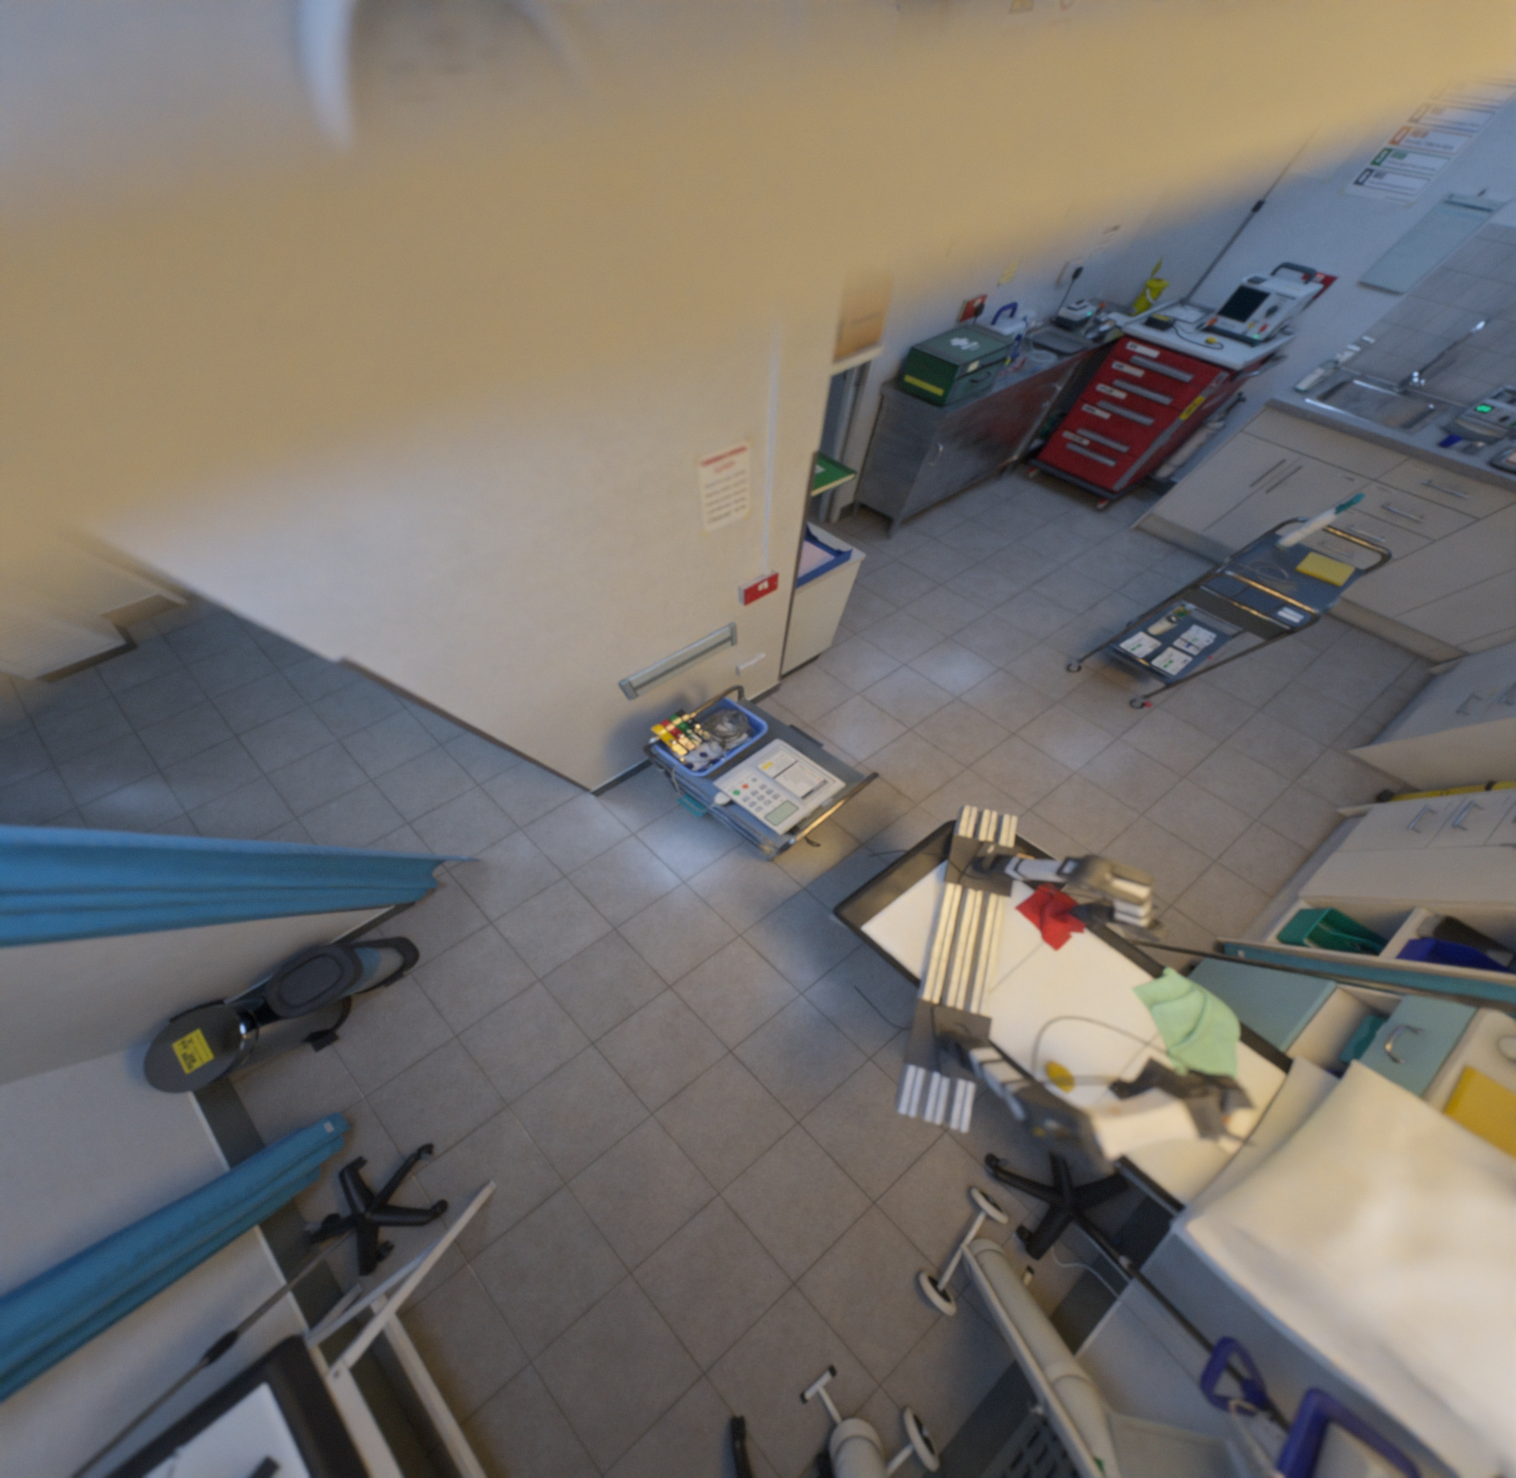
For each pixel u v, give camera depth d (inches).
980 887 50.41
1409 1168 34.42
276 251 1.98
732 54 2.28
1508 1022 44.12
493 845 83.46
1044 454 121.69
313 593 27.56
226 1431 34.62
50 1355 37.04
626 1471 51.88
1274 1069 44.70
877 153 2.99
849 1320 57.16
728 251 2.96
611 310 2.86
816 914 78.37
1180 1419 44.29
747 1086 67.69
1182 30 3.48
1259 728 94.77
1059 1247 60.15
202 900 44.52
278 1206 57.60
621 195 2.45
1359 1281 31.58
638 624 49.33
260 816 85.76
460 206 2.17
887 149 3.00
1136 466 110.11
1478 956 54.28
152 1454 34.21
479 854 82.73
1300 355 94.28
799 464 43.08
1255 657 102.84
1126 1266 49.47
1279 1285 33.56
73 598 96.72
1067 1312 56.56
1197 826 85.46
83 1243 47.17
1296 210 82.73
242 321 2.08
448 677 39.65
